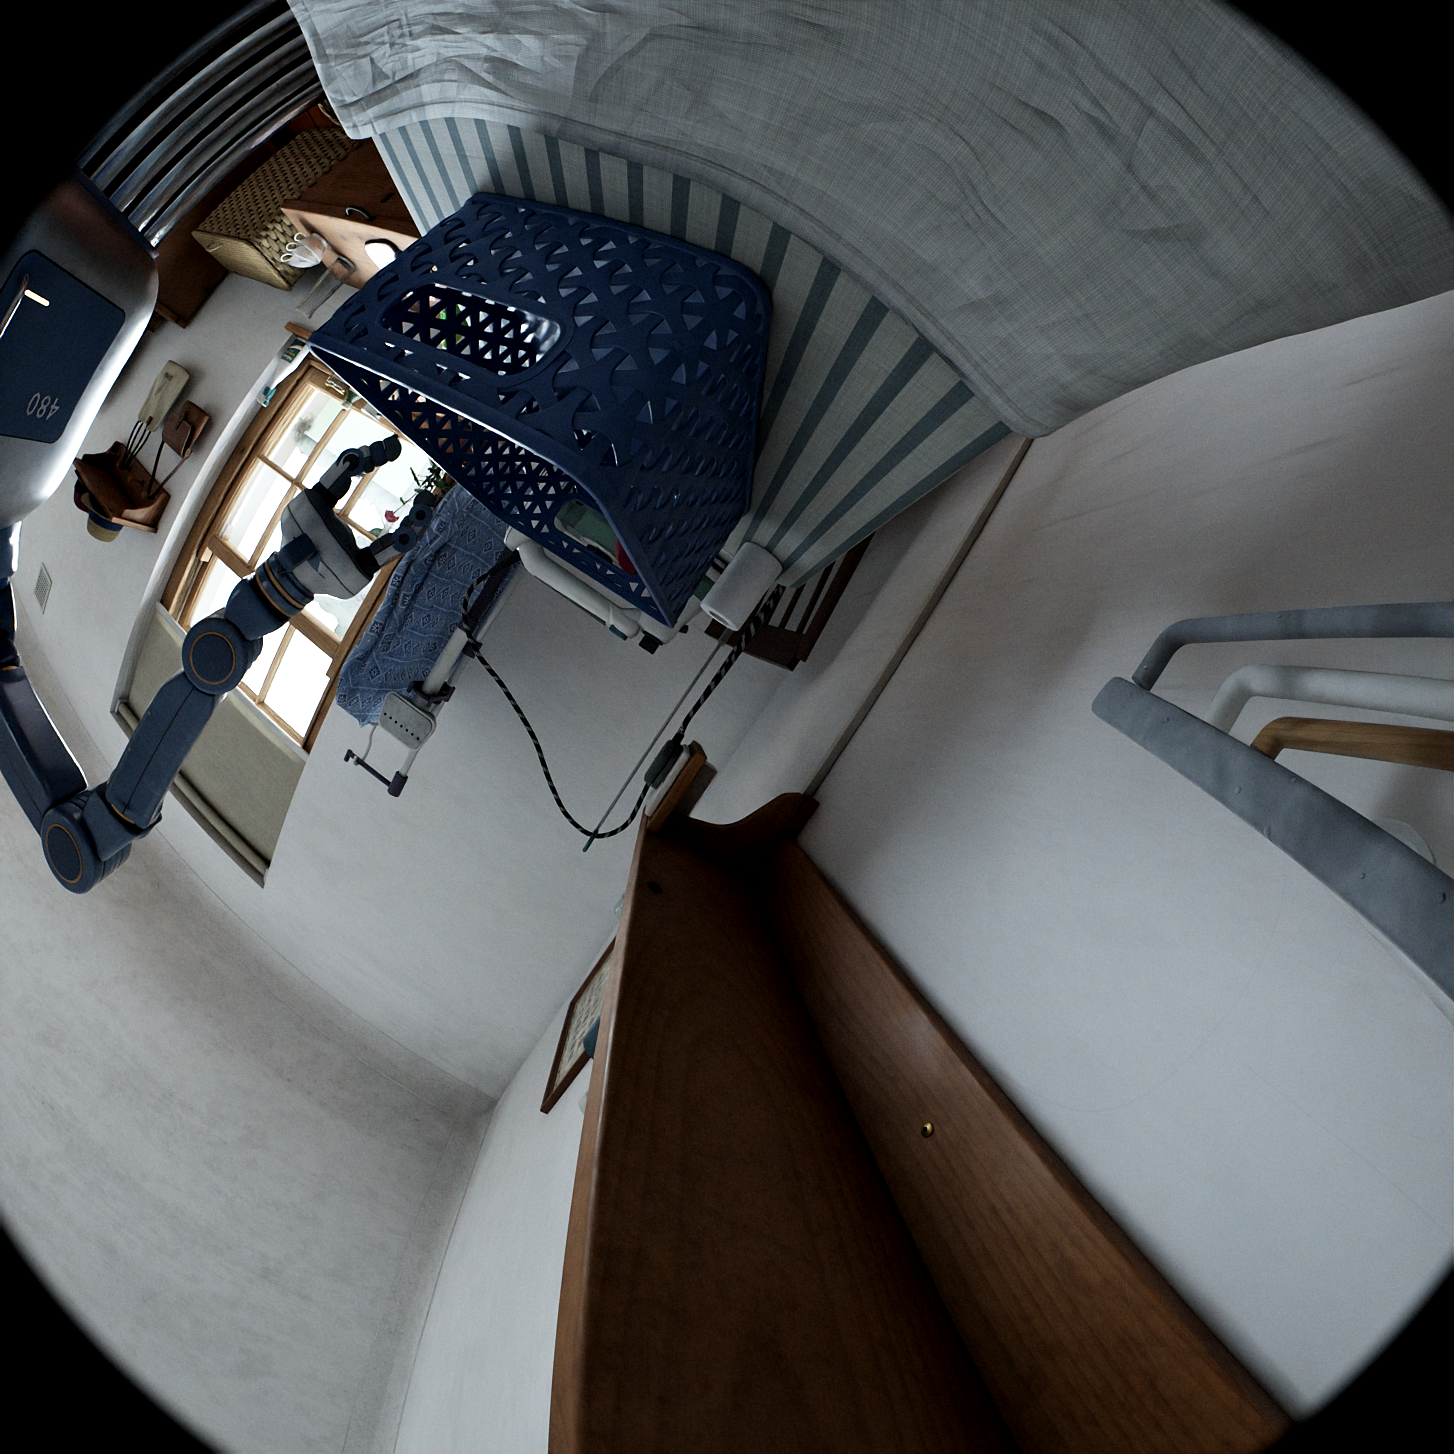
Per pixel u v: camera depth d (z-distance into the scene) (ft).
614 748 4.322
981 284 0.342
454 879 4.231
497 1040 4.439
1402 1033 0.167
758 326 0.559
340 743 3.946
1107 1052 0.529
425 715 2.935
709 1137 0.569
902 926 1.147
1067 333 0.327
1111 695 0.359
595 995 3.412
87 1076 1.179
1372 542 0.389
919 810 1.390
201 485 3.409
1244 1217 0.209
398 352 0.455
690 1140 0.546
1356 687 0.201
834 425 0.740
